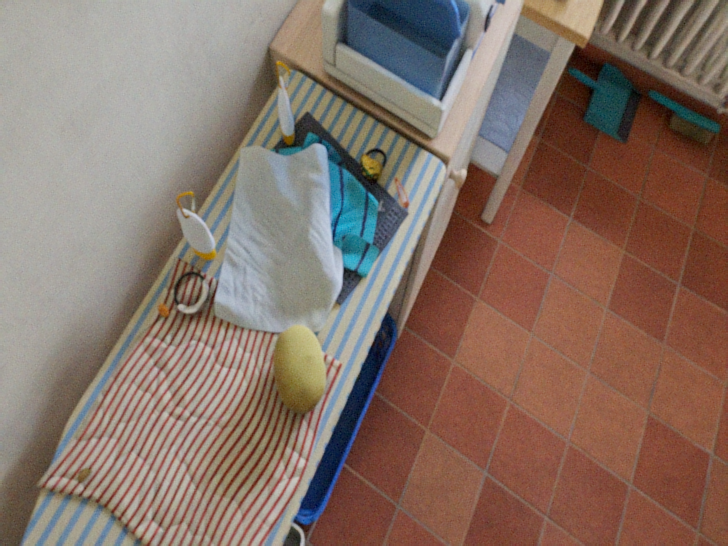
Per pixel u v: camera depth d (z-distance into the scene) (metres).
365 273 0.810
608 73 2.107
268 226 0.835
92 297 0.768
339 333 0.785
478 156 1.706
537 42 1.282
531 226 1.878
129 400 0.738
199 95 0.824
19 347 0.671
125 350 0.763
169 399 0.741
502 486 1.578
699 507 1.585
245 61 0.914
